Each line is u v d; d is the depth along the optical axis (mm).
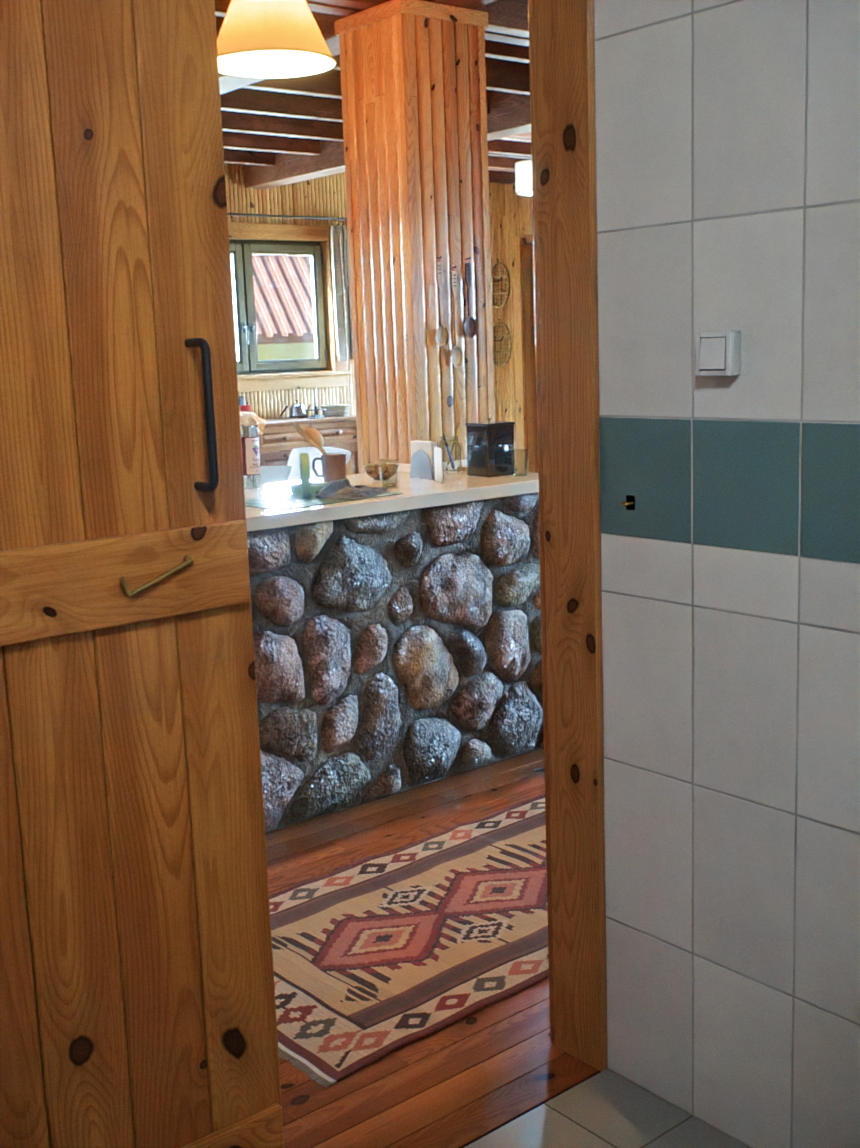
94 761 1593
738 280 1910
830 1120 1990
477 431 4169
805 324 1832
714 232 1931
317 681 3626
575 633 2256
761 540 1941
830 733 1894
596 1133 2178
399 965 2785
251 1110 1806
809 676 1908
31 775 1542
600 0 2039
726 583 2004
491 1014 2576
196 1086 1743
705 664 2059
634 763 2210
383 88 4276
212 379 1588
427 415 4403
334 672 3647
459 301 4437
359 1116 2250
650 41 1975
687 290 1985
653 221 2018
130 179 1539
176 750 1665
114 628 1590
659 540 2097
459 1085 2333
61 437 1520
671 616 2100
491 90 6820
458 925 2967
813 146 1783
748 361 1916
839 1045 1958
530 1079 2344
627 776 2228
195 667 1670
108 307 1539
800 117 1793
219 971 1746
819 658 1891
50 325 1496
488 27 4594
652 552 2113
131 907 1649
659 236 2013
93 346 1532
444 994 2653
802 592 1898
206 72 1587
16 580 1489
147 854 1655
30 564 1498
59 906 1585
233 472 1674
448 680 3939
